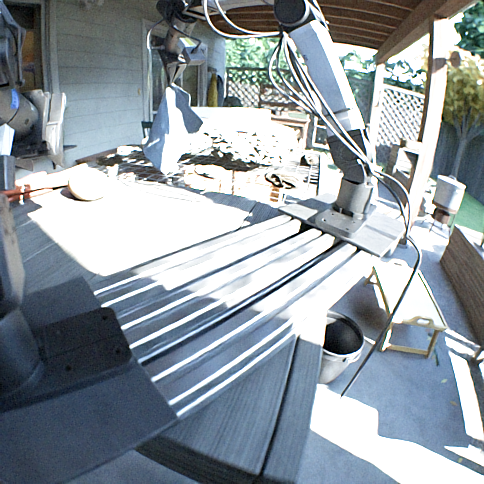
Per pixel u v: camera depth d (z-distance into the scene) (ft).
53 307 0.807
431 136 5.316
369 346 4.121
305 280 0.973
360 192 1.294
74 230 1.626
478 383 2.950
